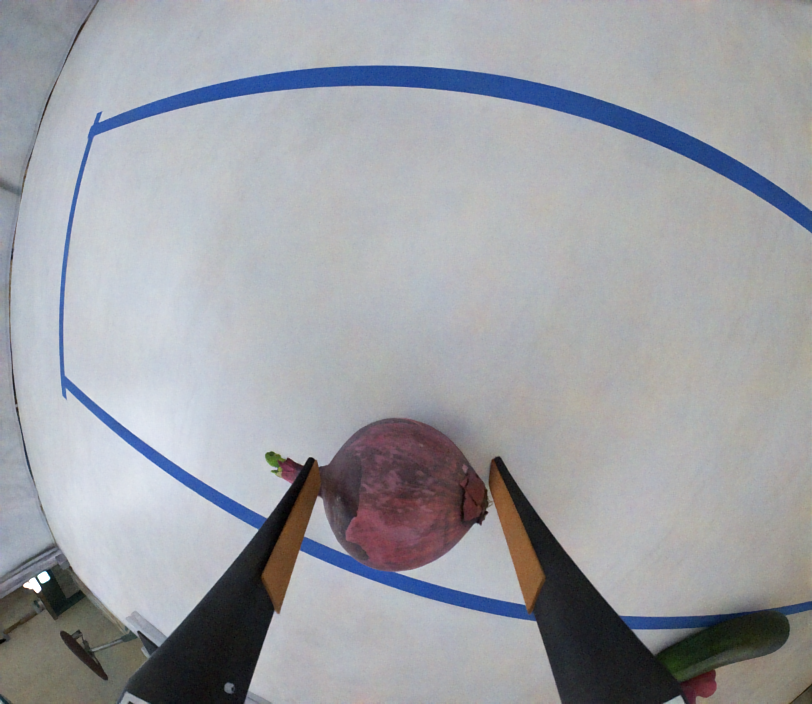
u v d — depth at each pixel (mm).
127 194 220
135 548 296
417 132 163
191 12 184
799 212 108
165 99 200
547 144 149
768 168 111
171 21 190
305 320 192
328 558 215
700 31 102
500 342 170
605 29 124
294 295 192
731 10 84
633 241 146
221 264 201
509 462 177
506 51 143
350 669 238
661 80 123
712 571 150
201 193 199
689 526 154
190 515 247
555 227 155
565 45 134
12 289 331
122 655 813
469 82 152
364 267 180
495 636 196
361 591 214
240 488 224
